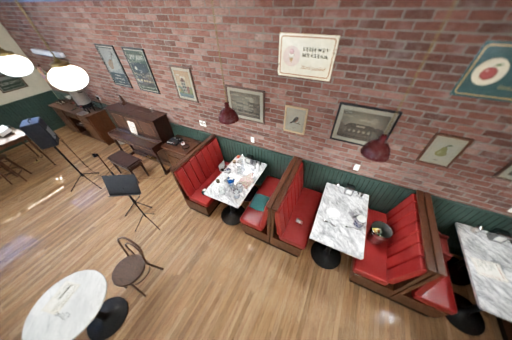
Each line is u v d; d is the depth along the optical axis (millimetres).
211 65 2767
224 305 2565
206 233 3337
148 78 3513
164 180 4303
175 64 3049
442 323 2382
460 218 2567
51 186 4239
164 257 3048
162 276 2845
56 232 3410
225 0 2150
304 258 2992
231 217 3511
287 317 2457
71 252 3139
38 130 3173
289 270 2869
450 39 1595
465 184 2275
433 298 2190
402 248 2292
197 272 2875
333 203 2835
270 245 3156
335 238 2437
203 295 2655
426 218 2233
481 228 2363
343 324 2395
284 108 2691
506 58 1527
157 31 2803
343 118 2399
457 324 2355
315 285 2717
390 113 2131
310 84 2326
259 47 2315
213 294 2661
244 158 3640
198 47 2676
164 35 2793
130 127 4180
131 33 3038
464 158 2107
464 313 2376
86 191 4109
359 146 2563
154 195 3989
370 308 2508
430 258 1904
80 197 3991
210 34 2478
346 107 2298
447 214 2614
